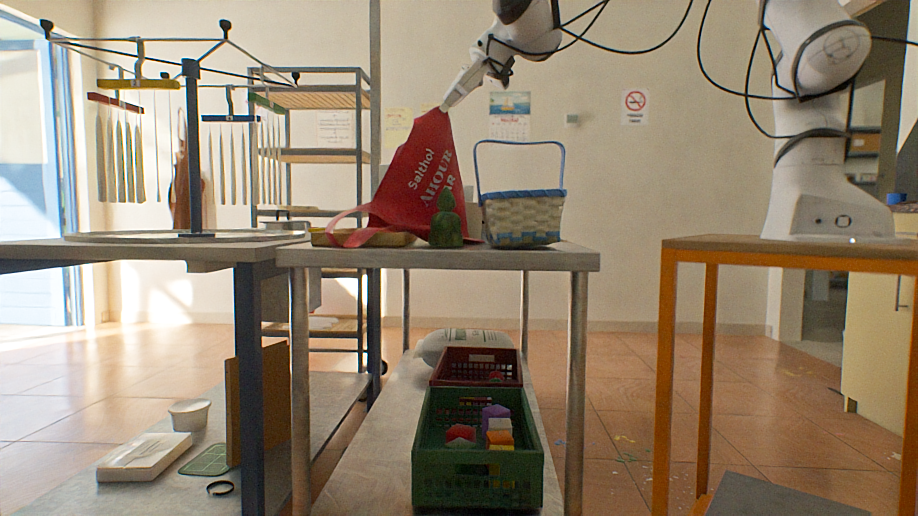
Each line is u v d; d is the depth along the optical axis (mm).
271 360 1450
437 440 1450
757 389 2530
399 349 3191
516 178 3686
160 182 3828
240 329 1033
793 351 3250
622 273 3699
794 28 911
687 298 3688
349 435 1959
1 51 3639
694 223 3644
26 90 3636
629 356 3086
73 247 1028
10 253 1036
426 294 3788
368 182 3745
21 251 1034
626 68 3585
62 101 3622
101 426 2032
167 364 2847
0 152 3704
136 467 1289
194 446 1482
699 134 3594
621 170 3642
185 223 3815
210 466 1362
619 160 3637
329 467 1714
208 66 3741
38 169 3654
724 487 1151
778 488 1151
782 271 3492
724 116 3576
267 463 1384
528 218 1042
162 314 3898
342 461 1353
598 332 3702
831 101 968
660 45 986
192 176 1317
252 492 1060
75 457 1780
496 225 1043
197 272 1806
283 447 1477
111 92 3794
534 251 981
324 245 1061
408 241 1135
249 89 2191
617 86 3598
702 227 3643
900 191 2180
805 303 5040
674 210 3644
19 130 3669
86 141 3696
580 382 1013
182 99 3770
